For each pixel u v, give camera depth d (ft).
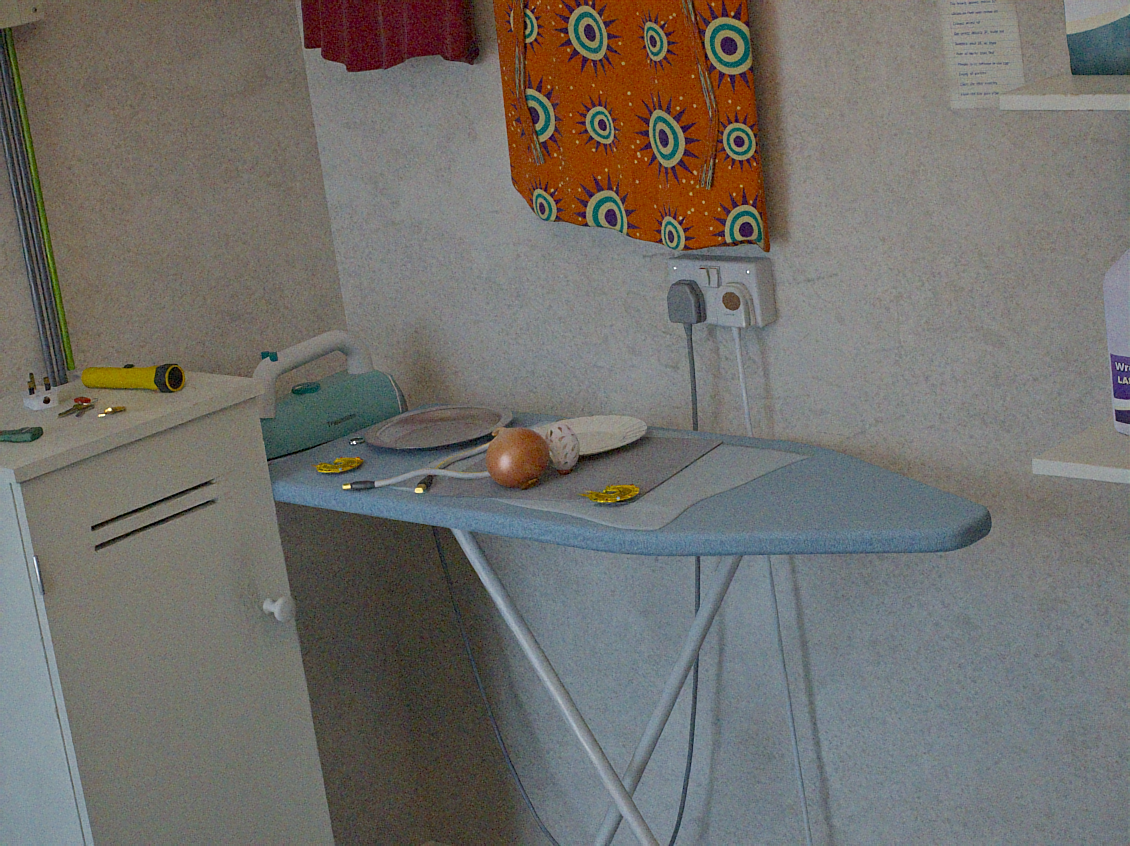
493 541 12.184
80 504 10.054
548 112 10.820
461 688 12.665
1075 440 9.037
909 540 9.056
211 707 10.642
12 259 10.968
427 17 11.017
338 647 12.588
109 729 10.253
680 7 10.178
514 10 10.740
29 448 10.057
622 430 10.685
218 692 10.664
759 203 10.240
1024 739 10.340
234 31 11.770
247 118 11.873
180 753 10.538
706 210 10.388
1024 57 9.402
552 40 10.646
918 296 10.057
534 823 12.588
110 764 10.271
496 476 10.088
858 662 10.832
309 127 12.161
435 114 11.603
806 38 10.058
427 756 13.006
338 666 12.598
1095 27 8.613
